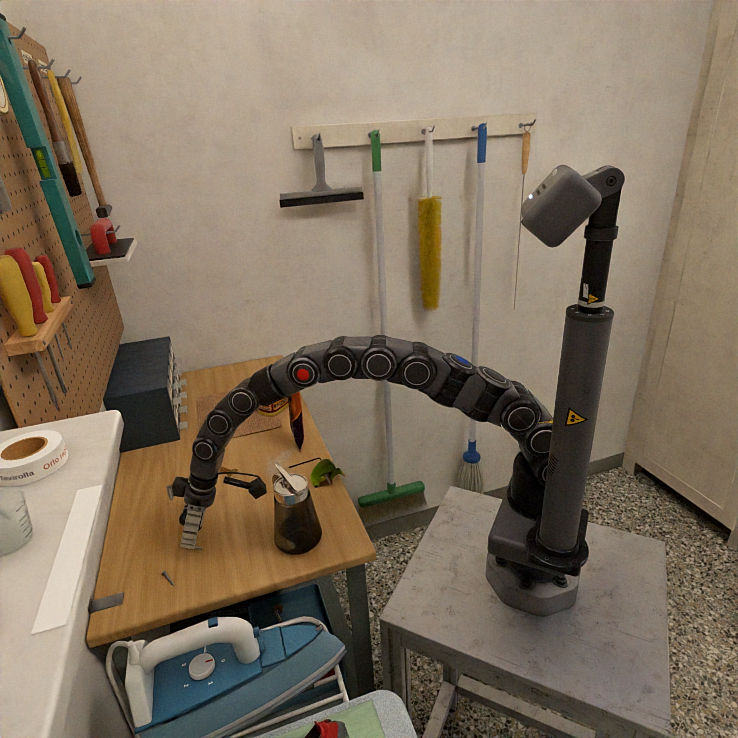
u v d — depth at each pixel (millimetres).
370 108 1449
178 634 639
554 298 1938
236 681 655
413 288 1723
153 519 959
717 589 1812
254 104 1349
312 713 1024
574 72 1607
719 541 2012
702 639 1644
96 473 461
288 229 1508
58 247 926
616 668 767
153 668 673
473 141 1588
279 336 1632
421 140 1519
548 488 697
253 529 920
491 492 2243
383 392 1850
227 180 1401
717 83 1678
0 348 599
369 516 1968
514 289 1805
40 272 695
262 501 989
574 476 664
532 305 1917
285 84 1355
